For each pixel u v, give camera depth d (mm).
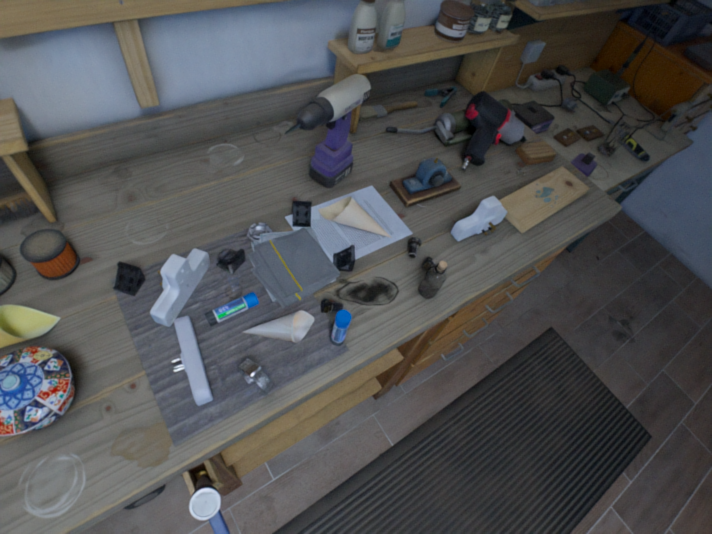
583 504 1457
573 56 1626
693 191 2120
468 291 821
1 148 589
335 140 851
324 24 920
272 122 1023
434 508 1378
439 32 1007
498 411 1614
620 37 1655
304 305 740
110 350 638
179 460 567
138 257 743
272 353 679
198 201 841
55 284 686
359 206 840
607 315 1991
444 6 971
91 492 527
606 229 2363
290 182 915
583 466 1538
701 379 1863
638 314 2028
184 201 835
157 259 747
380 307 766
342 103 753
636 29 1602
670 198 2231
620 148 1419
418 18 1061
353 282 787
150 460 561
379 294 781
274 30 864
